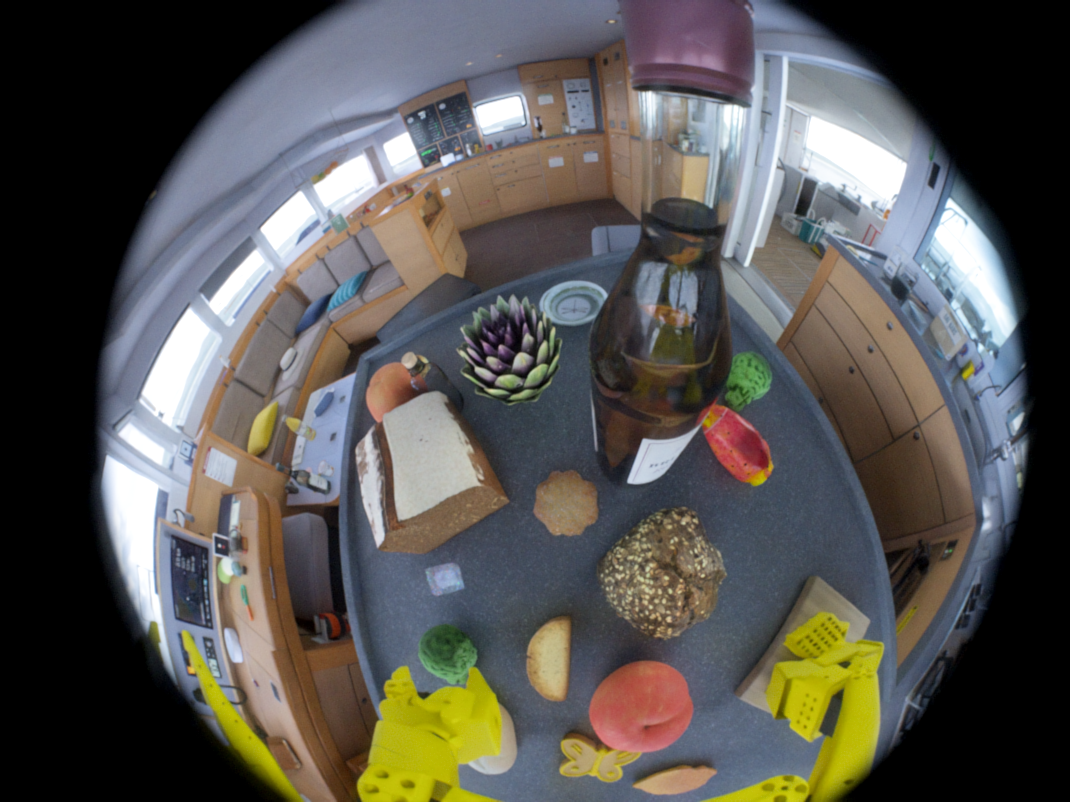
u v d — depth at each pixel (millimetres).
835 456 204
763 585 177
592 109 1711
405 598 219
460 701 85
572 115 1780
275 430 1115
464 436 225
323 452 1005
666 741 83
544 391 311
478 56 716
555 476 257
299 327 1568
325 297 1669
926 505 222
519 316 235
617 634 186
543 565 225
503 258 2177
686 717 95
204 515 378
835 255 471
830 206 1905
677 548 185
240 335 1074
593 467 262
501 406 311
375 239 1547
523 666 180
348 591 211
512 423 298
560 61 1098
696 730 115
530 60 1036
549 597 211
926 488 233
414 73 637
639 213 2118
